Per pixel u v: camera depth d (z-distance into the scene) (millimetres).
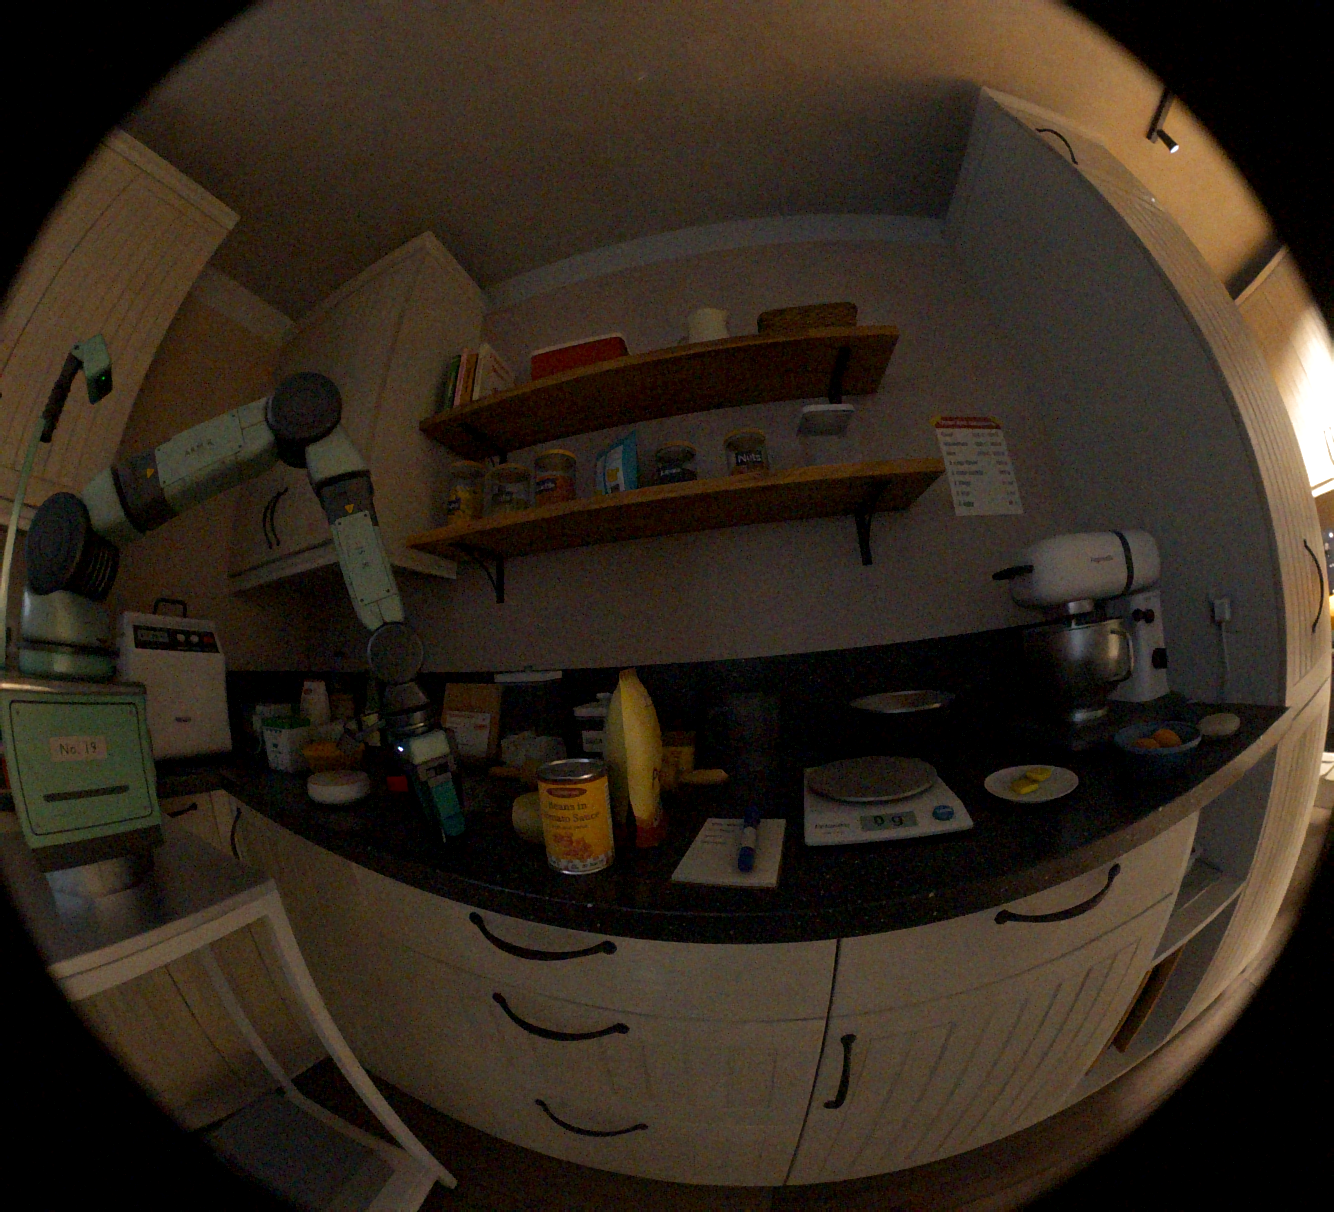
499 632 1055
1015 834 280
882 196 872
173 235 298
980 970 225
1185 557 372
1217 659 284
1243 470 189
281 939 252
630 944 313
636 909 300
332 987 401
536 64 448
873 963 259
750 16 315
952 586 813
